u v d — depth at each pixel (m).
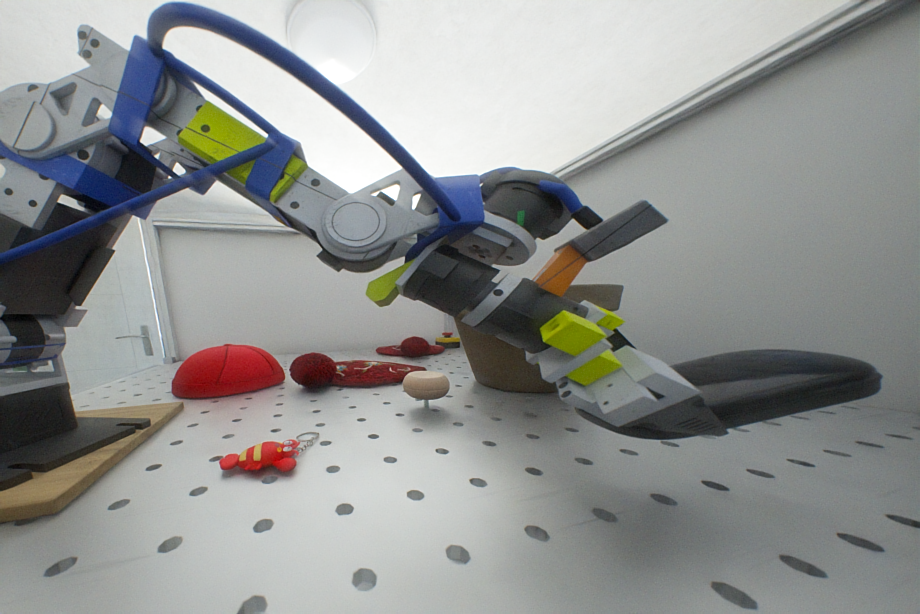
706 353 0.460
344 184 2.470
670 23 1.168
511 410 0.361
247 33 0.100
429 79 1.403
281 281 1.001
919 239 0.298
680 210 0.473
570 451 0.250
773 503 0.176
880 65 0.308
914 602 0.116
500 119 1.710
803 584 0.125
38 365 0.274
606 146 0.549
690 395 0.122
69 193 0.213
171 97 0.180
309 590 0.130
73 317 0.276
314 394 0.471
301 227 0.232
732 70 0.387
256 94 1.459
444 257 0.191
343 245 0.188
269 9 1.063
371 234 0.183
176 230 0.900
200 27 0.108
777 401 0.159
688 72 1.415
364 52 1.195
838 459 0.223
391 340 1.140
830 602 0.117
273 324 1.017
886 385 0.322
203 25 0.105
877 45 0.308
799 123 0.359
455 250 0.209
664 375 0.123
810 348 0.367
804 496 0.182
